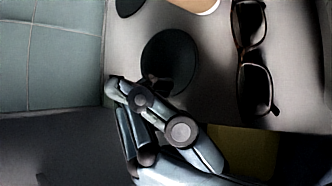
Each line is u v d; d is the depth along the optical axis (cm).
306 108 13.0
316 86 12.3
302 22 12.7
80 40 28.5
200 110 20.3
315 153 68.2
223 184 9.9
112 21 31.1
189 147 10.6
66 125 27.6
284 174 79.2
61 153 26.4
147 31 25.3
